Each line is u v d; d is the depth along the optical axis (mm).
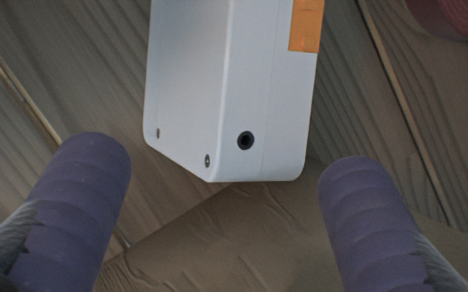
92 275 77
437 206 334
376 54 296
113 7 234
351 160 104
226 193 267
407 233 84
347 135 297
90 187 87
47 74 228
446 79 318
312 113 285
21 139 229
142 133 250
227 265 226
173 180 260
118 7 235
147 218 259
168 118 218
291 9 180
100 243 81
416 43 304
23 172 232
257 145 184
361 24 287
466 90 326
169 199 261
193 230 249
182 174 262
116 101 242
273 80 182
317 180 251
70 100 234
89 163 93
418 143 321
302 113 189
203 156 188
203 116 188
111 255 255
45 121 232
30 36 223
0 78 222
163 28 225
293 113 187
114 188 93
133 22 239
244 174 186
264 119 183
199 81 192
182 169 261
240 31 174
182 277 231
